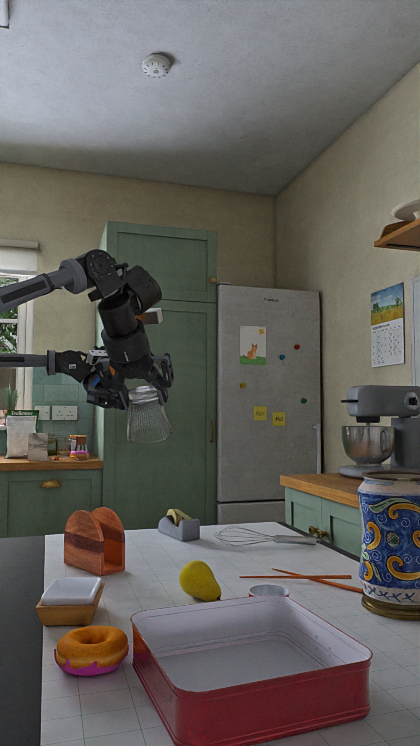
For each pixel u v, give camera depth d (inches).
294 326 121.22
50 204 133.42
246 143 121.55
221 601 33.00
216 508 115.91
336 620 37.08
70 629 35.42
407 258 95.08
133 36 87.09
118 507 109.75
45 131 116.60
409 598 37.23
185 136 118.55
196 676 28.96
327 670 24.35
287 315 120.90
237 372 116.60
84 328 133.82
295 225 138.51
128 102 105.62
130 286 36.09
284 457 118.45
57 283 32.79
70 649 29.10
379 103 104.29
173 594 42.30
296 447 119.43
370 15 82.36
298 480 78.74
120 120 112.13
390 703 26.48
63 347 132.08
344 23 84.06
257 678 28.76
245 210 148.38
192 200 144.14
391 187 100.01
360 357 108.54
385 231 88.60
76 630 31.41
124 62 93.56
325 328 122.41
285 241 144.12
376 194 104.54
